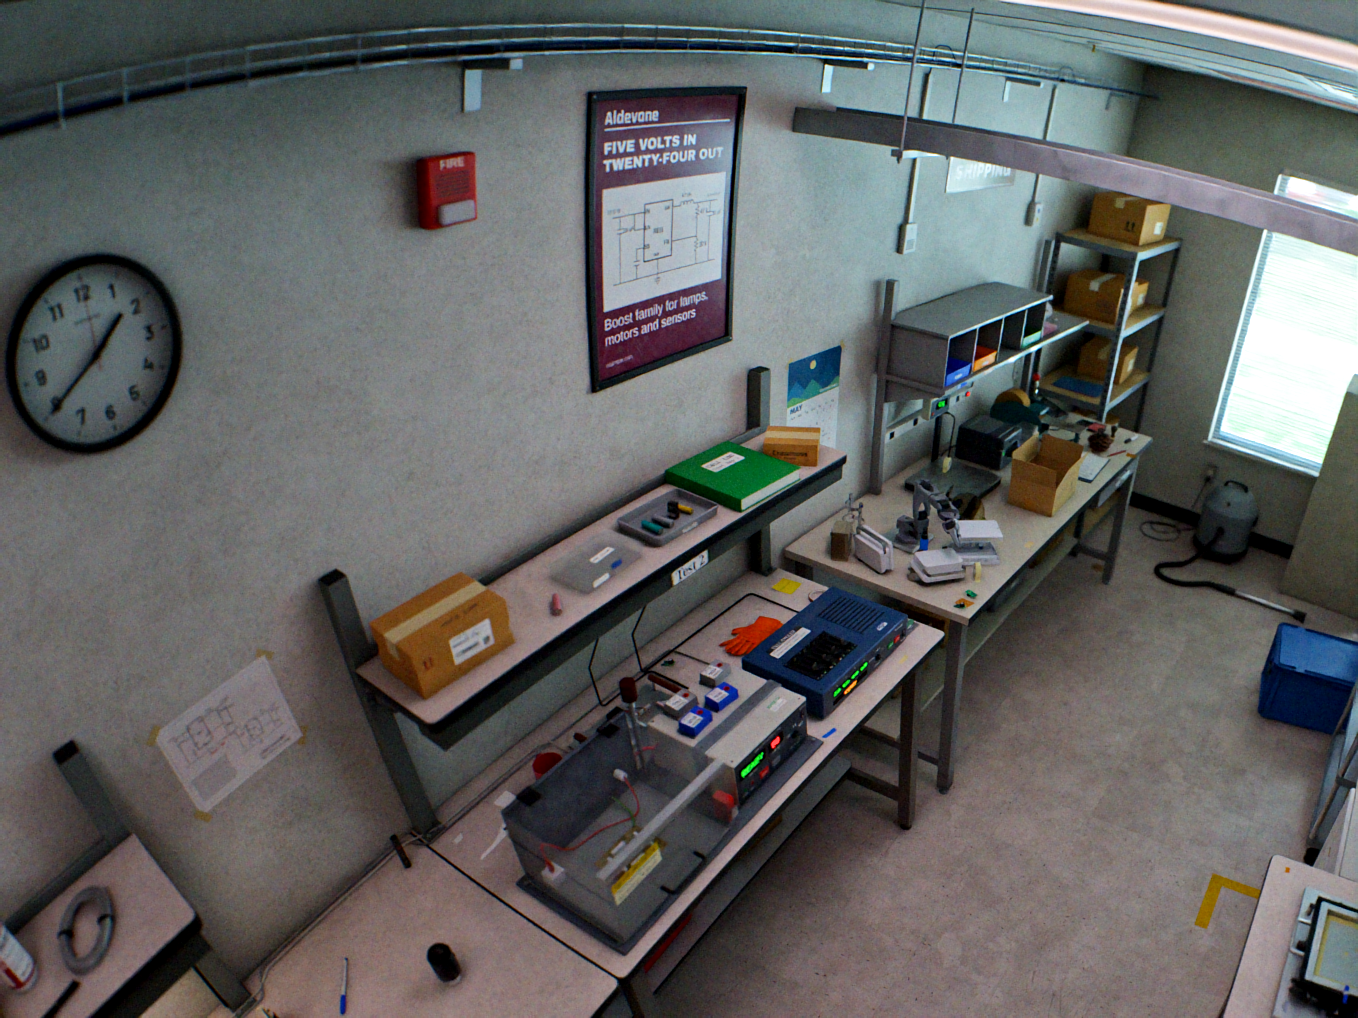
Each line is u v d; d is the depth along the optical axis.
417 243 1.237
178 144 0.700
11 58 0.377
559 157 1.475
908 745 2.978
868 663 2.502
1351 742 3.473
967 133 2.054
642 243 1.823
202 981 1.088
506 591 1.675
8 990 0.580
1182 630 4.779
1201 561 5.457
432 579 1.566
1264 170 4.560
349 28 0.889
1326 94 3.074
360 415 1.257
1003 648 4.293
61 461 0.684
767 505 2.233
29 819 0.702
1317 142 4.403
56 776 0.754
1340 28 1.080
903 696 2.864
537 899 1.642
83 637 0.784
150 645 0.920
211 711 1.072
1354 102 3.090
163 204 0.719
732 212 2.073
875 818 3.241
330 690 1.355
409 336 1.305
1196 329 5.150
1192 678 4.444
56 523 0.699
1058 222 4.218
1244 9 1.134
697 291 2.086
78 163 0.552
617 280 1.797
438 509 1.527
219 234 0.838
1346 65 1.594
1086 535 5.224
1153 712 4.155
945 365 3.071
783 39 1.938
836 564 2.971
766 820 2.019
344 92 0.944
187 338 0.850
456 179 1.226
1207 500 5.351
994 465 3.813
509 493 1.719
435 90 1.117
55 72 0.452
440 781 1.729
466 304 1.412
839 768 3.137
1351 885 2.297
